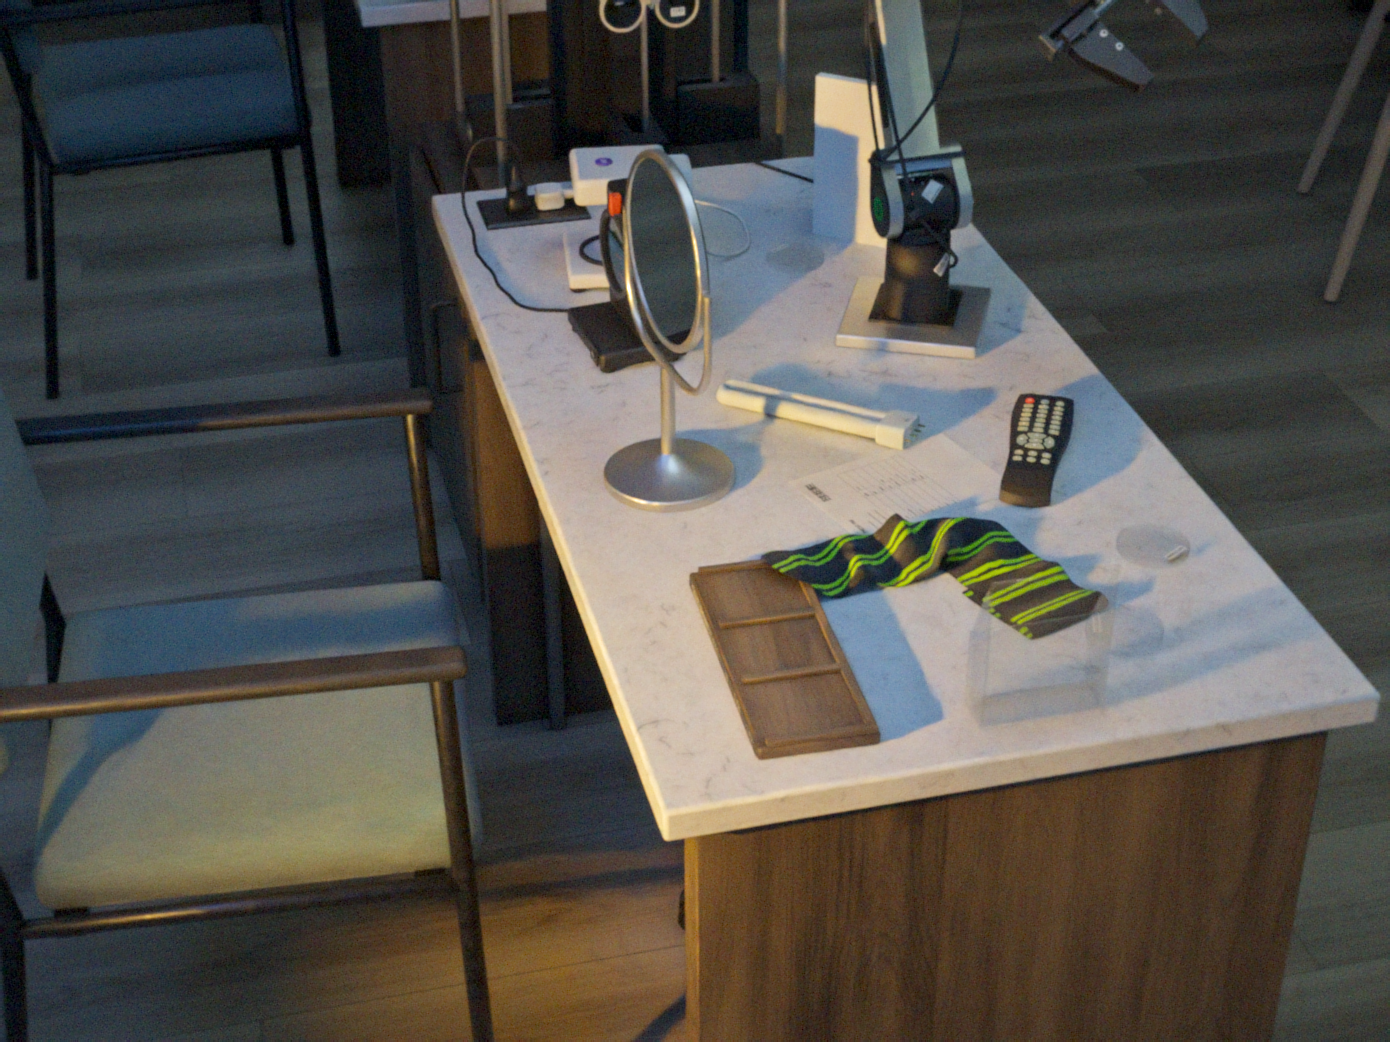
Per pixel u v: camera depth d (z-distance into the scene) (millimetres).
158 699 1956
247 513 3506
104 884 2102
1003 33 5358
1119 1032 1968
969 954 1871
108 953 2656
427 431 3660
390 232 4405
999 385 2255
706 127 3064
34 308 4128
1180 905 1903
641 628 1891
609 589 1942
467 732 2285
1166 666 1839
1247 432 3704
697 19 3406
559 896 2737
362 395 2418
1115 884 1871
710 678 1829
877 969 1853
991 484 2089
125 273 4253
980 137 4803
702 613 1897
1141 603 1919
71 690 1960
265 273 4249
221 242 4370
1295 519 3471
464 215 2578
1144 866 1868
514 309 2408
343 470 3617
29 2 3722
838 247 2538
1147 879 1877
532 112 2991
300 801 2171
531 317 2392
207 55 3946
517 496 2849
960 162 2288
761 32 5375
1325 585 3312
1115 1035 1969
